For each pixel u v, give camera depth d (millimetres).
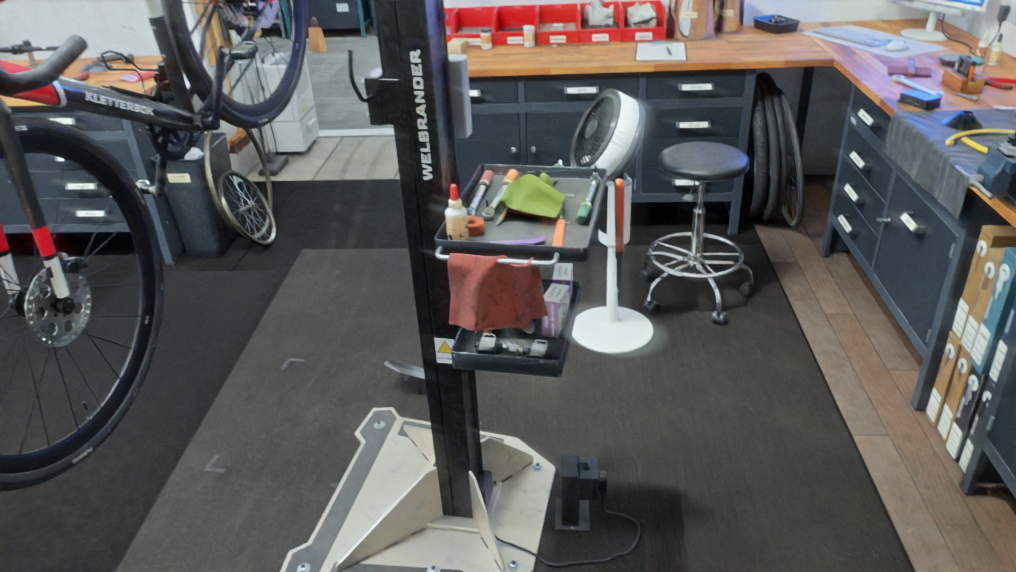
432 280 1827
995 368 2131
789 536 2142
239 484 2424
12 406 2828
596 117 2621
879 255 2862
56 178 3551
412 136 1649
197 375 2937
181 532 2265
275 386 2853
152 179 3559
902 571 2026
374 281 3493
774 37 3599
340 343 3076
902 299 2665
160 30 1741
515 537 2172
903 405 2596
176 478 2461
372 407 2719
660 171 3580
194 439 2620
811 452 2420
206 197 3613
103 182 1606
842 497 2254
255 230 3776
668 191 3628
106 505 2374
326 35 8010
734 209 3647
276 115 2252
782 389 2692
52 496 2419
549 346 1816
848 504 2231
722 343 2946
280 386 2851
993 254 2127
